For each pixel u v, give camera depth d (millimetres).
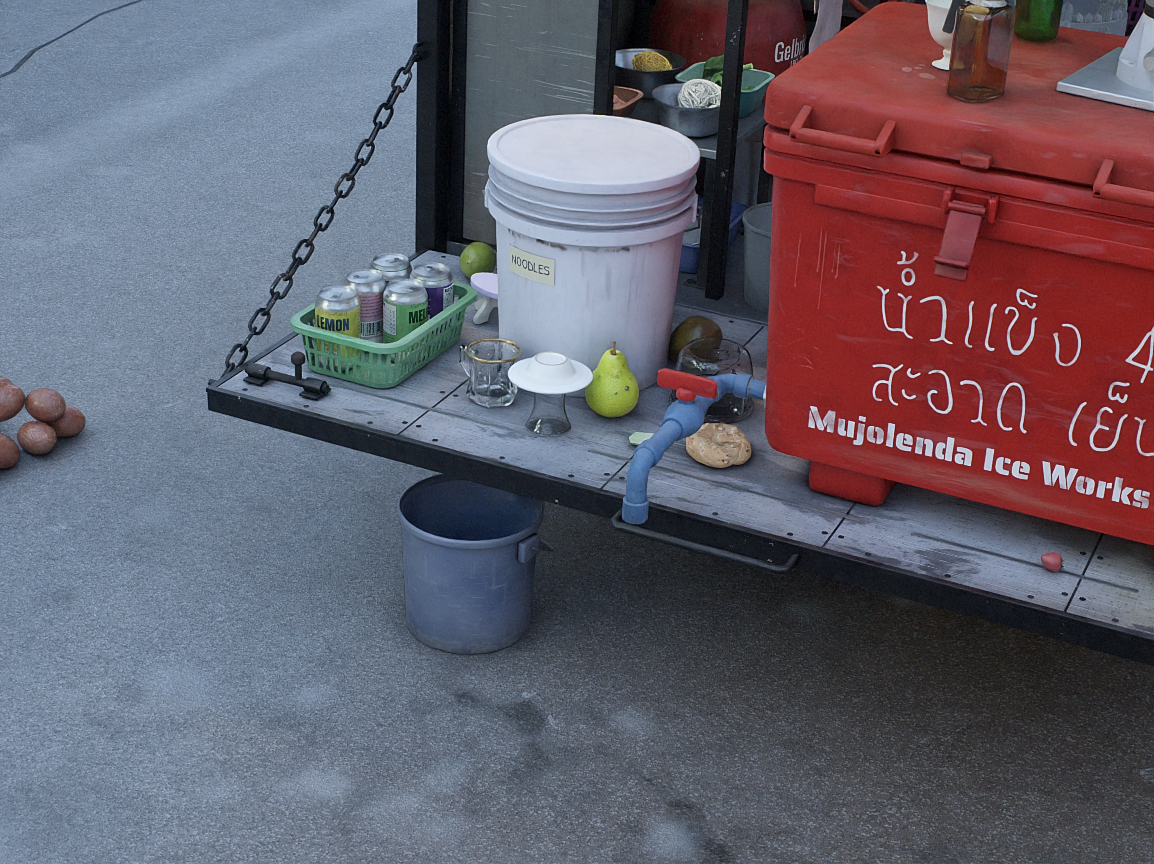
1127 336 2311
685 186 2780
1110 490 2407
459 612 2849
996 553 2499
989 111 2298
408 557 2865
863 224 2396
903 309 2422
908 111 2304
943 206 2309
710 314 3143
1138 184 2217
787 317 2498
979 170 2296
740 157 3435
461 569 2812
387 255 3000
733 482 2640
